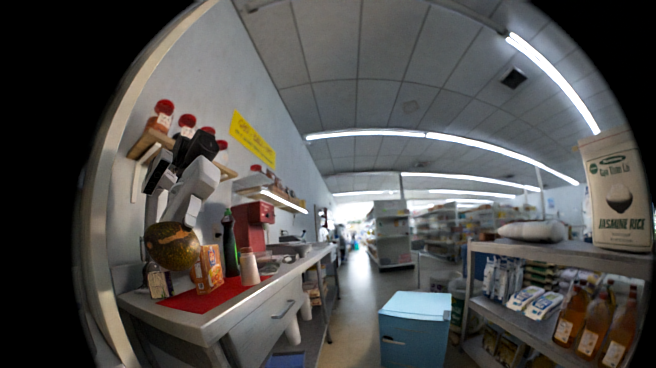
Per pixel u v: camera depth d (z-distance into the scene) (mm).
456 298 1221
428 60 1095
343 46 949
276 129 1632
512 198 8622
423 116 2280
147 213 238
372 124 2579
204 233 699
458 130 2574
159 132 197
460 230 4196
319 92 1646
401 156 4034
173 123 332
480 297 952
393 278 3495
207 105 519
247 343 288
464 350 960
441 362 814
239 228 801
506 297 773
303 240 1576
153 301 191
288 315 559
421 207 14322
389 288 2881
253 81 903
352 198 9048
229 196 937
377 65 1251
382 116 2339
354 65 1242
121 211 169
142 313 141
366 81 1528
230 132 824
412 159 4224
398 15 553
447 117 2215
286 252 1117
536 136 1917
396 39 856
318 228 4109
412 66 1230
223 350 229
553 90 655
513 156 3158
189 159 172
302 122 2267
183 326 153
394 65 1241
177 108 315
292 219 2341
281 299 524
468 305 975
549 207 5645
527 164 3392
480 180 5819
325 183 5911
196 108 444
